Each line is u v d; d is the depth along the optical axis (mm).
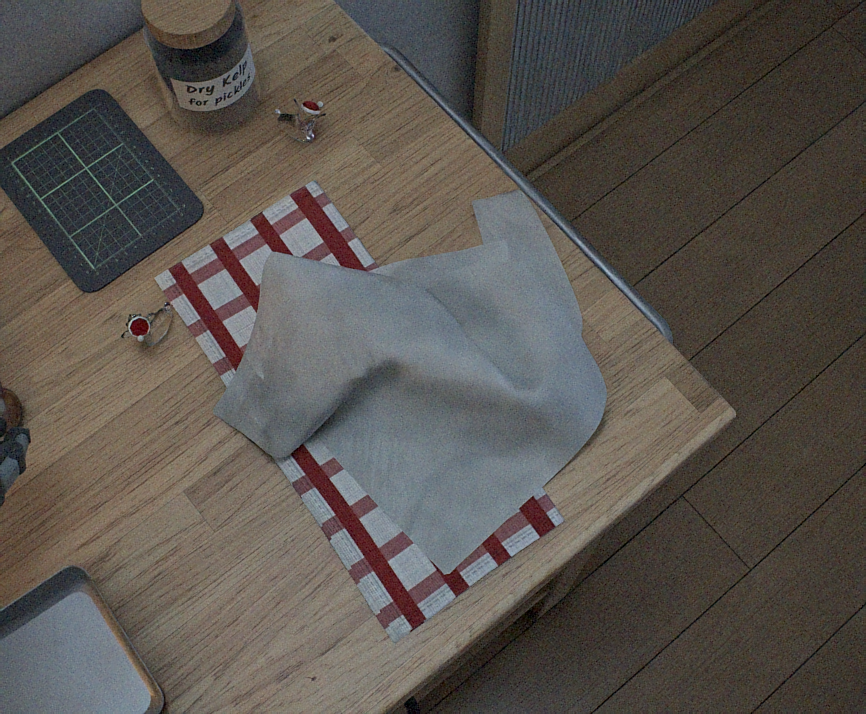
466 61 1627
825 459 1828
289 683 885
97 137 1055
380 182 1045
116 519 930
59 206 1028
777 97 2075
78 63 1092
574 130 1998
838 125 2056
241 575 915
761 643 1721
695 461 1824
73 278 1003
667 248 1959
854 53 2115
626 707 1685
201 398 968
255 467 947
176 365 979
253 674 887
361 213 1033
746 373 1879
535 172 2008
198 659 890
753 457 1828
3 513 930
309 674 888
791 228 1978
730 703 1689
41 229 1020
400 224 1030
